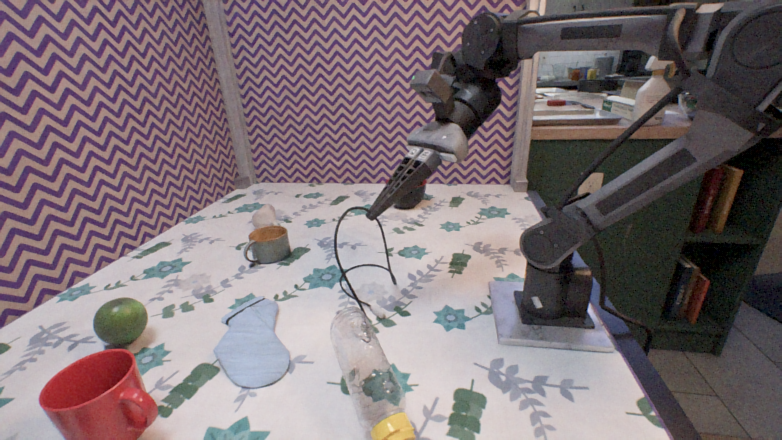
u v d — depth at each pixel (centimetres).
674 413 40.3
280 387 45.5
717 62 30.9
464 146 47.0
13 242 60.7
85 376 40.9
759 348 146.8
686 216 124.8
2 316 59.4
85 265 72.9
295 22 107.1
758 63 29.0
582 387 43.6
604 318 55.3
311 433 39.6
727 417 119.9
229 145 119.9
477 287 63.8
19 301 61.7
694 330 141.1
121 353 41.5
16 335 57.2
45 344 54.9
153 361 50.7
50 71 65.7
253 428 40.5
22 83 61.4
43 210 65.1
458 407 41.8
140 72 84.8
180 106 97.6
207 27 107.7
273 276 70.2
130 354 40.8
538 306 52.6
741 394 127.6
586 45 39.2
